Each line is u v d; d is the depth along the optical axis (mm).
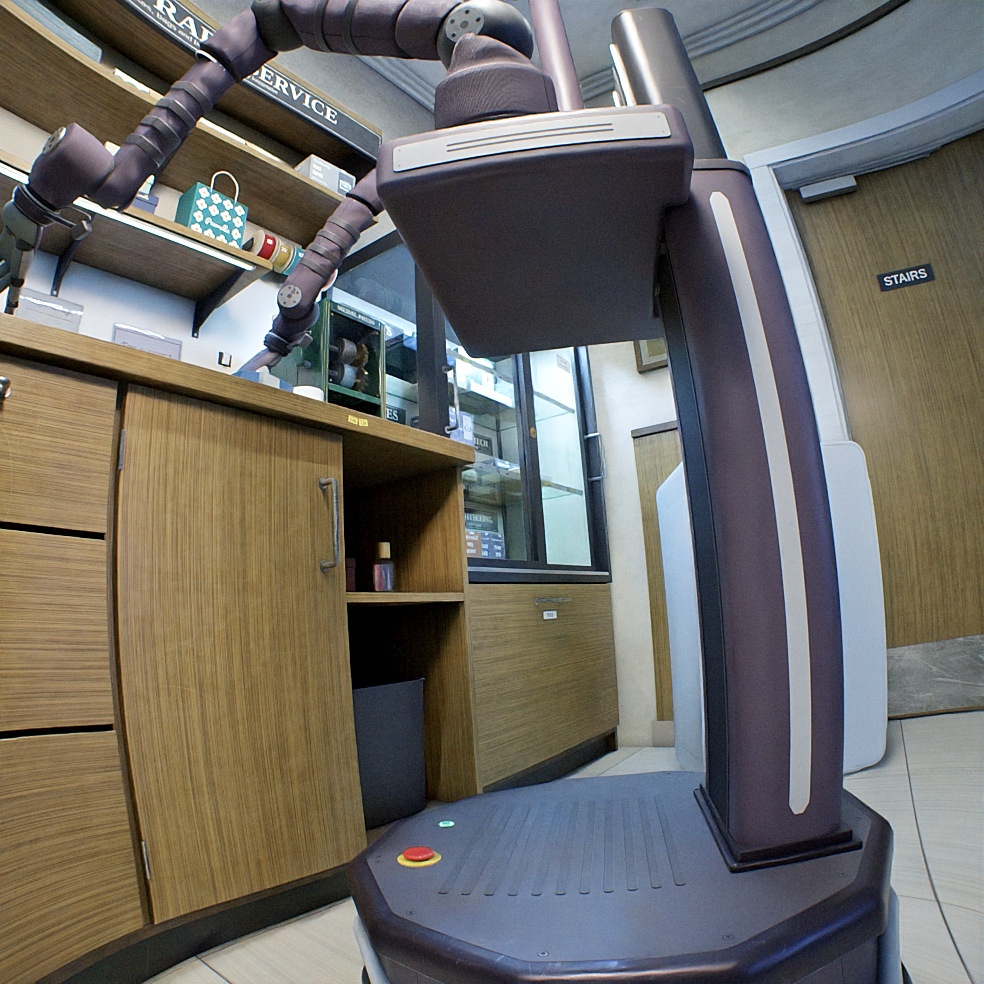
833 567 513
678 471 1505
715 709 628
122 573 707
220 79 686
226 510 864
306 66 1885
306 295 1130
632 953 352
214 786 750
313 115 1501
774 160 1961
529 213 597
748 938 342
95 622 661
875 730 1293
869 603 1355
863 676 1323
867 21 1754
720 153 612
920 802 988
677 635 1611
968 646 1568
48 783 557
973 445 1630
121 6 1138
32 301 1041
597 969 339
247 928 761
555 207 588
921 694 1641
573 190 560
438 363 1523
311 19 632
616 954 354
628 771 1755
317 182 1524
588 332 892
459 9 551
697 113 623
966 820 870
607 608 2096
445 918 439
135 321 1268
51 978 534
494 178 538
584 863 545
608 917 418
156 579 749
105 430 713
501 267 702
